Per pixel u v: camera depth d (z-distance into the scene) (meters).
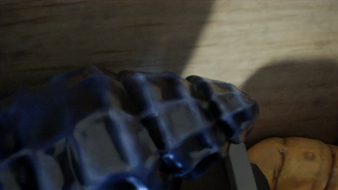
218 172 0.098
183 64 0.113
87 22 0.098
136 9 0.099
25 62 0.101
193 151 0.086
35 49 0.099
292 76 0.126
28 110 0.083
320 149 0.129
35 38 0.097
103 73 0.090
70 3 0.094
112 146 0.078
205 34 0.109
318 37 0.119
